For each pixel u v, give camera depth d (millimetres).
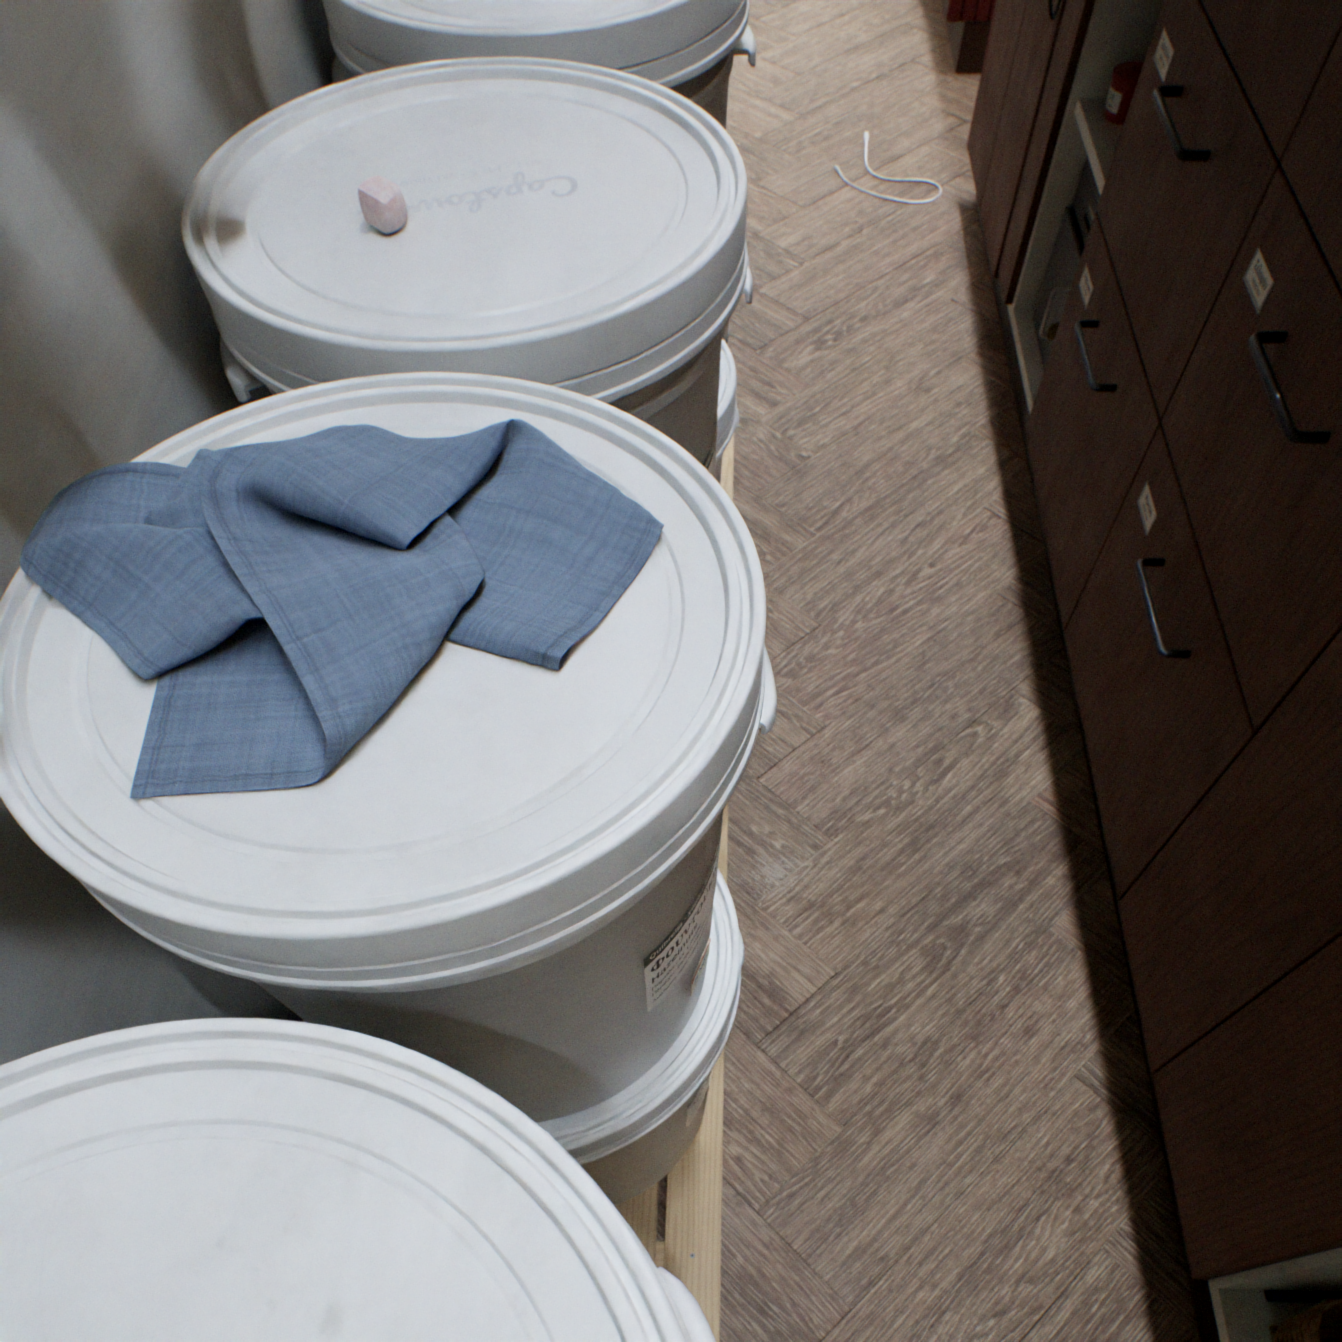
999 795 1396
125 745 432
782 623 1557
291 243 618
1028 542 1635
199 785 419
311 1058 355
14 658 448
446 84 714
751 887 1331
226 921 381
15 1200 339
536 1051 589
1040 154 1554
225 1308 321
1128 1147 1157
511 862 393
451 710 438
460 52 751
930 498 1689
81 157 561
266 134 674
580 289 591
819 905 1316
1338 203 781
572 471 488
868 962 1275
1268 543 874
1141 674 1135
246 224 630
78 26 557
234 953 402
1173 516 1061
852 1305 1080
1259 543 888
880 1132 1170
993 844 1358
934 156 2223
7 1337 318
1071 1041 1221
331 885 397
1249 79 920
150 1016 646
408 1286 324
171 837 409
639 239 615
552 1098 691
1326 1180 774
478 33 739
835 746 1441
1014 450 1745
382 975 414
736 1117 1181
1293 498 836
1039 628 1545
